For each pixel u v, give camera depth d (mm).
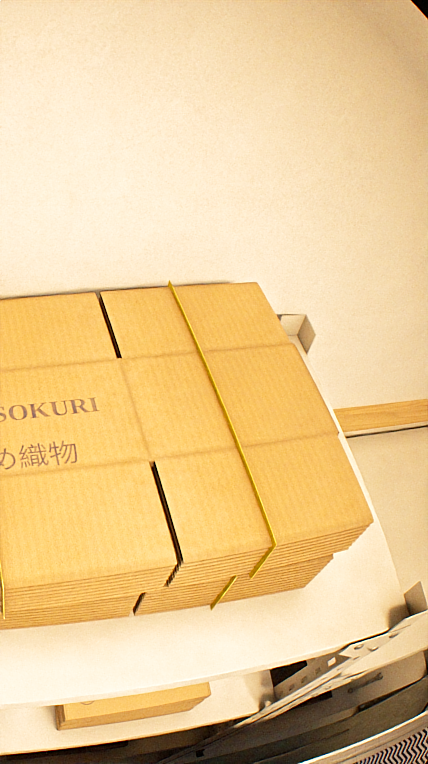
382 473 1040
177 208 691
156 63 550
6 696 556
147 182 662
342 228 723
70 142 617
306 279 791
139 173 652
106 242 725
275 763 1910
